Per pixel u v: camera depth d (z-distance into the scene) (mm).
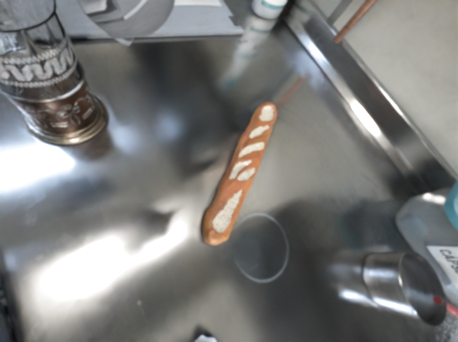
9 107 204
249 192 263
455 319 300
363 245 295
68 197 190
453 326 293
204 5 383
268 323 208
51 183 190
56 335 152
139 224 202
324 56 462
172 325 179
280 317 214
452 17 308
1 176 179
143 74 279
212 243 201
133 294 178
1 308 334
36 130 197
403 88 386
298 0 466
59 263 169
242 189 235
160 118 261
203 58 336
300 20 478
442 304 243
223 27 379
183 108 280
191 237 215
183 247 208
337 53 438
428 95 361
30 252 166
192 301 192
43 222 176
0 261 158
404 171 406
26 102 155
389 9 362
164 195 223
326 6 443
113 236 191
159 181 227
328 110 405
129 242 193
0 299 350
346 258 275
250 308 208
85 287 169
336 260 268
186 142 260
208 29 360
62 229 179
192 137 266
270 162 296
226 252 222
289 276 236
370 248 298
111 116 238
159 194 221
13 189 178
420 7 331
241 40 396
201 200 235
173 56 314
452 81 331
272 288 224
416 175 399
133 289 180
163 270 194
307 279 243
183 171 242
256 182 273
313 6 445
